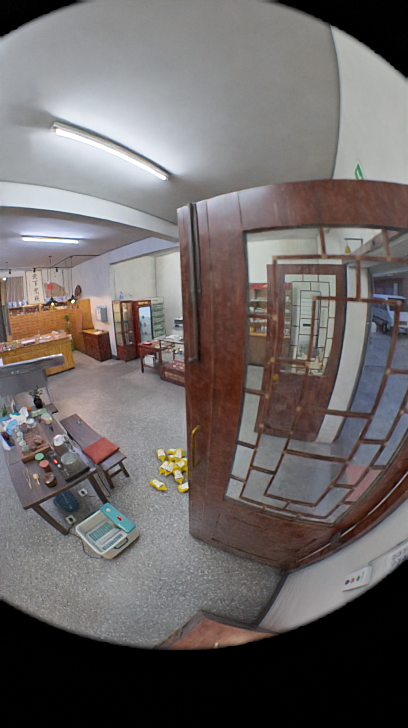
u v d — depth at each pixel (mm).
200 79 440
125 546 696
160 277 6465
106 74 338
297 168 1214
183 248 552
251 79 381
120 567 487
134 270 5773
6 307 4942
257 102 562
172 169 1485
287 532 377
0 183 925
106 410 2901
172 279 6168
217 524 667
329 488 313
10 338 3483
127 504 1198
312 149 870
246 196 402
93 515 868
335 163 917
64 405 2910
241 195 409
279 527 408
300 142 840
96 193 1774
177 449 1876
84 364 5037
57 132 648
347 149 571
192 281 532
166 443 2162
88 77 323
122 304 4984
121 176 1518
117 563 522
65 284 6875
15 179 1007
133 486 1443
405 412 189
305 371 389
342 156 707
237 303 474
